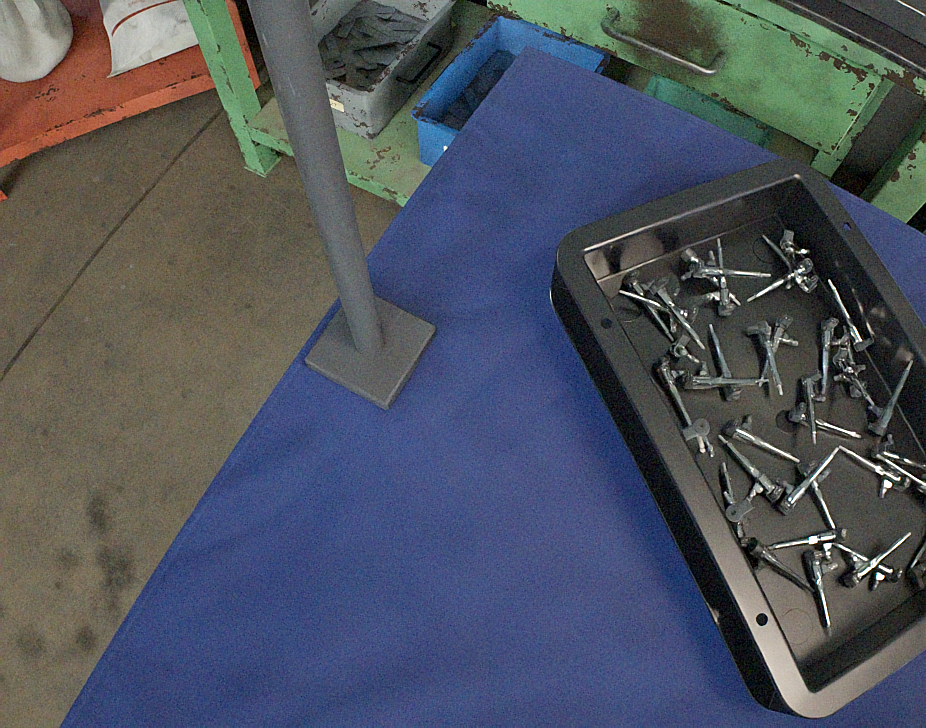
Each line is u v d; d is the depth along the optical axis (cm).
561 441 40.9
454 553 38.4
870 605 35.4
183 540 38.5
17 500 115.1
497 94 51.3
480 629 36.8
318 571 38.0
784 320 40.9
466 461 40.4
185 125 148.2
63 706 101.4
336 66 124.7
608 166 48.7
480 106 50.8
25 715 100.4
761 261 44.0
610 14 65.1
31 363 125.7
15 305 130.8
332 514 39.2
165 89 134.9
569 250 39.3
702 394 40.4
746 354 41.4
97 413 121.8
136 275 133.0
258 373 124.9
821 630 35.0
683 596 37.4
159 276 132.9
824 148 66.1
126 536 113.2
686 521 37.5
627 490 39.8
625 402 40.2
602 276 43.1
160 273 133.1
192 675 35.6
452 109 122.3
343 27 129.8
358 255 31.9
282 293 131.2
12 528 113.1
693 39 64.0
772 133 110.6
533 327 43.7
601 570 38.0
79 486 116.4
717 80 66.8
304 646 36.4
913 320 37.7
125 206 139.7
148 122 148.9
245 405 122.5
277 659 36.1
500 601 37.4
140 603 37.1
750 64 62.8
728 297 41.8
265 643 36.4
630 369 36.5
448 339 43.4
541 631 36.8
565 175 48.3
